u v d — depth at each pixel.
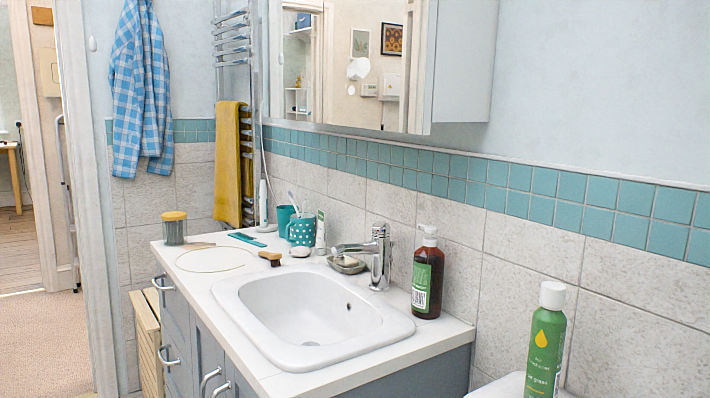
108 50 1.768
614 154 0.703
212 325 0.954
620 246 0.701
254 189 1.711
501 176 0.870
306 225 1.411
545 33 0.776
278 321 1.175
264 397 0.743
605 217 0.715
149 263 1.996
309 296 1.214
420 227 1.074
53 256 3.028
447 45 0.791
